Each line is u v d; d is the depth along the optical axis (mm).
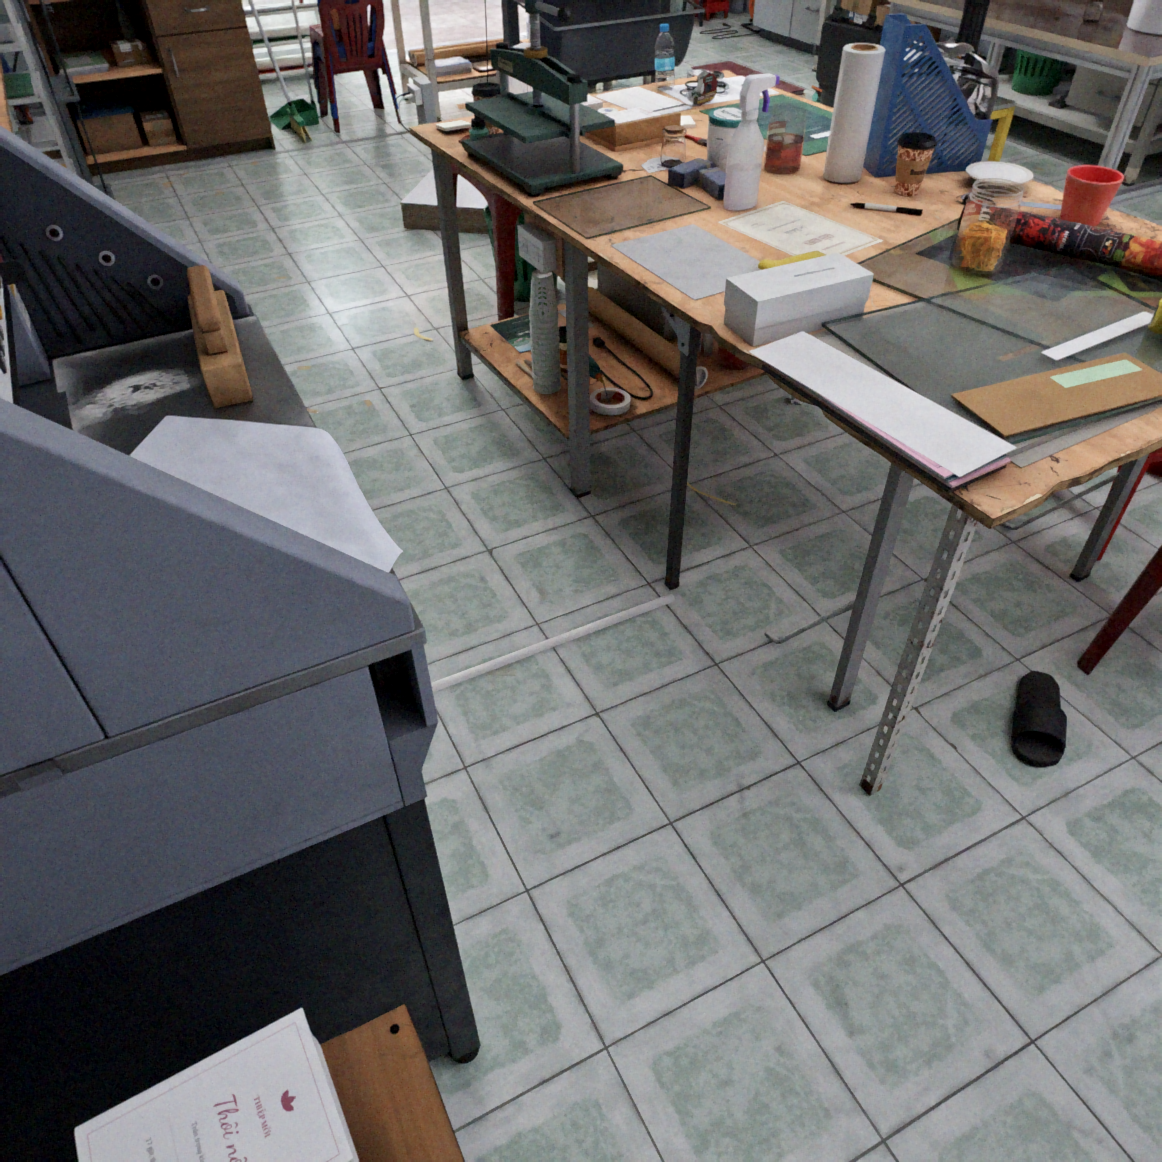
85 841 738
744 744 1856
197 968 951
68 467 549
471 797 1769
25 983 843
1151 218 3866
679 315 1660
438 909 1096
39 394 1060
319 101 5001
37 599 591
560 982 1502
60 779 689
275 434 991
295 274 3551
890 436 1287
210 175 4392
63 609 604
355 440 2691
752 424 2731
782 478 2528
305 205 4089
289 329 3213
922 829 1706
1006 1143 1323
